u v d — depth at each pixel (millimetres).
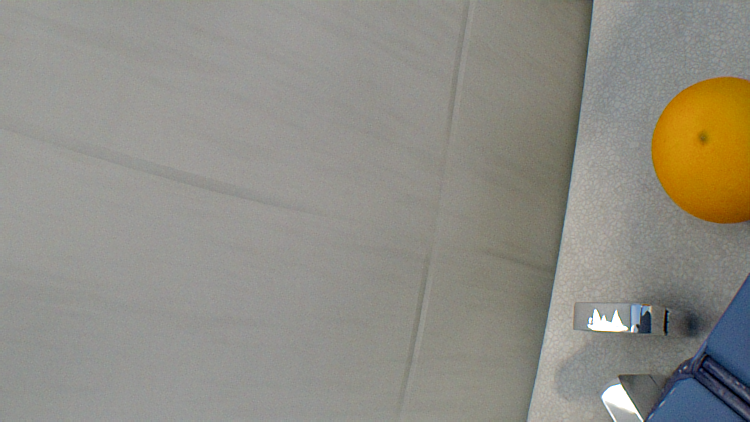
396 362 454
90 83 296
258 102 364
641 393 220
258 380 375
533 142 554
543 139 565
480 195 507
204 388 350
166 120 326
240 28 352
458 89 482
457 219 490
